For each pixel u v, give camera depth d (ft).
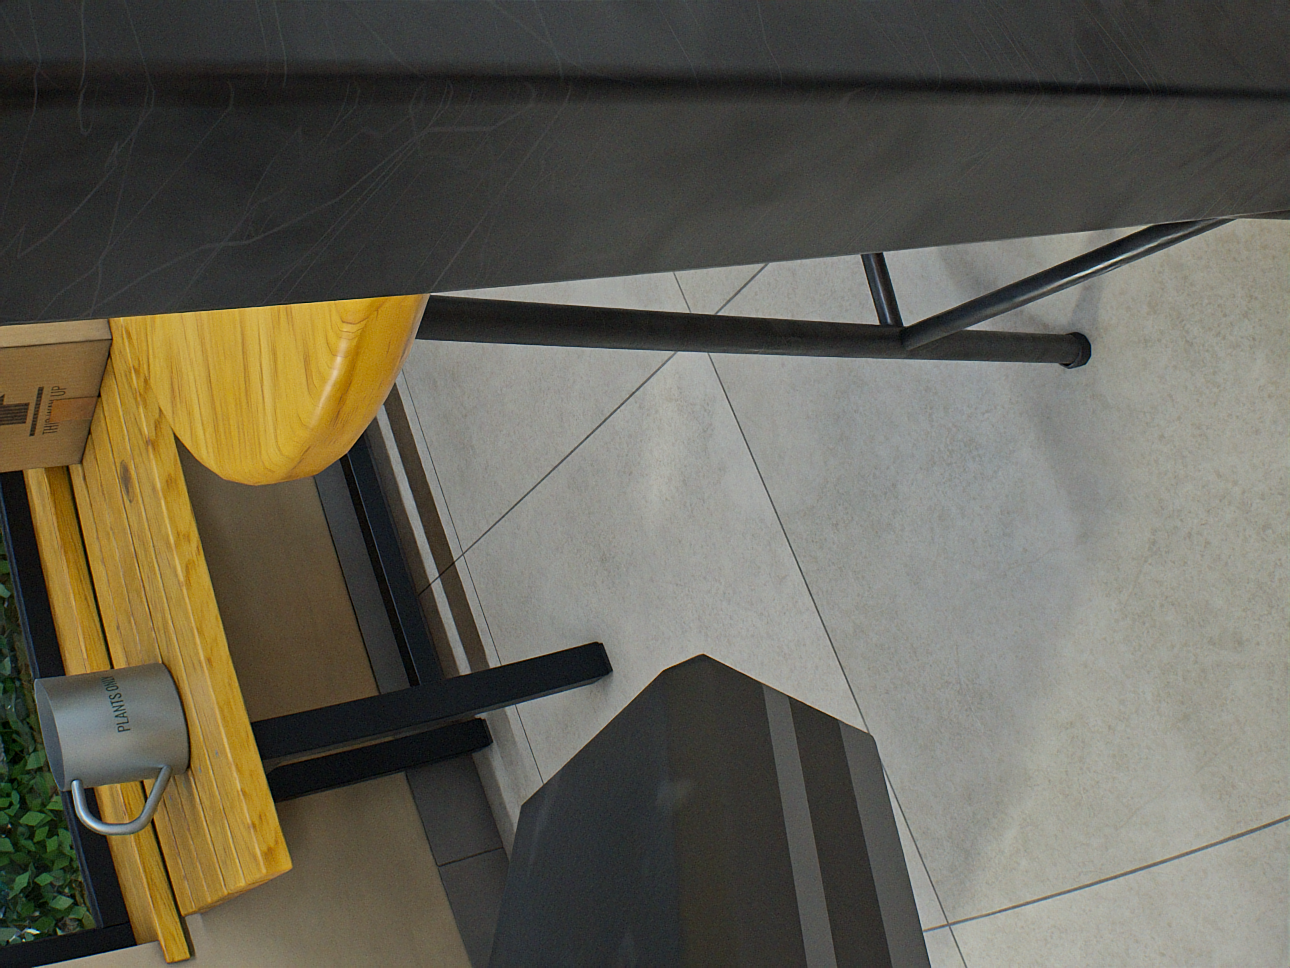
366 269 0.463
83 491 5.279
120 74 0.336
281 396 1.387
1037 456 3.159
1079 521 3.051
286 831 5.101
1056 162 0.613
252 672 5.449
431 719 4.293
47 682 4.205
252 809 3.806
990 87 0.525
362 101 0.378
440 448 5.760
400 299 1.250
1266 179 0.778
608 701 4.752
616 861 0.224
